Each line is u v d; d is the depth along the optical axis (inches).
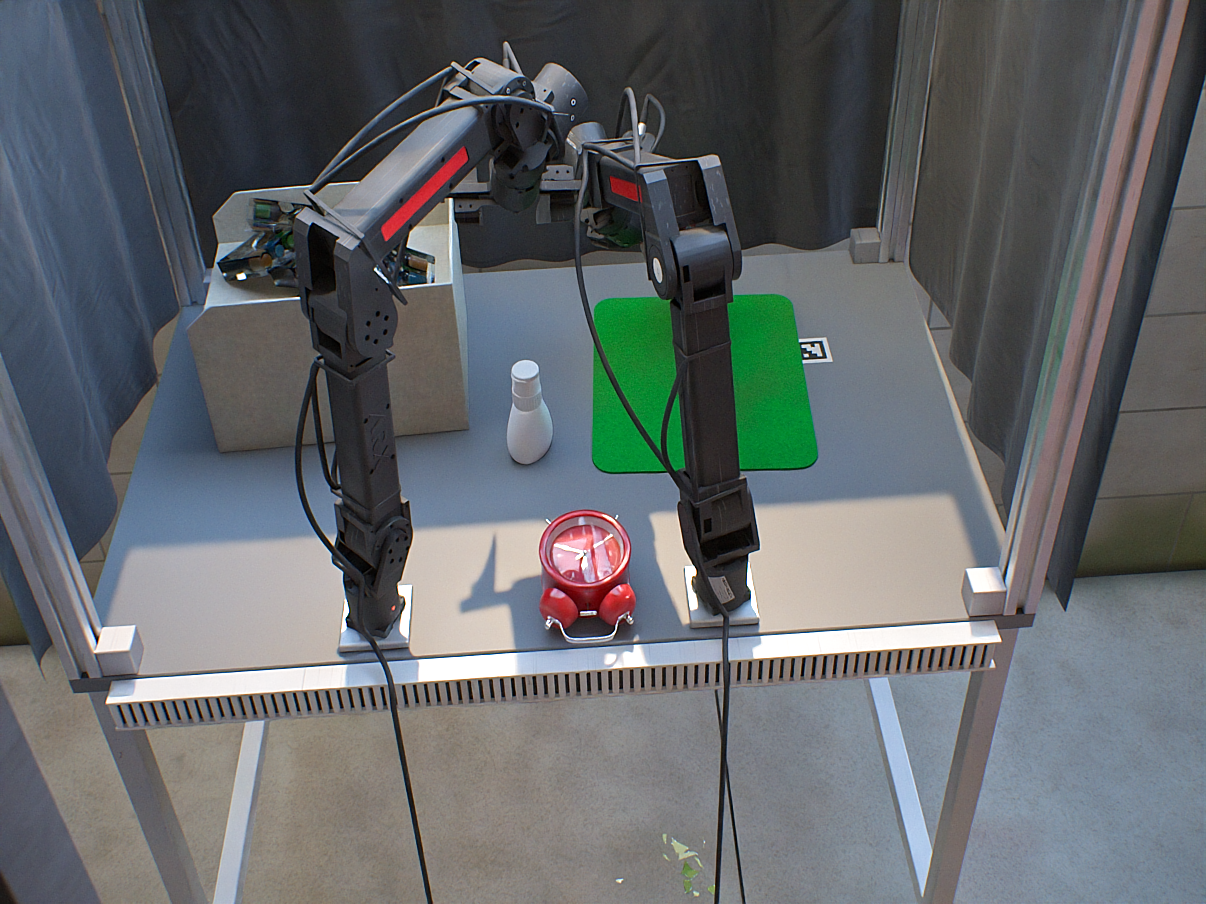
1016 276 60.60
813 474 65.30
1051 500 54.34
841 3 70.49
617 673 57.36
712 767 91.99
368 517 54.65
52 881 26.91
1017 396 62.95
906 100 71.89
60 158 61.90
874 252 77.76
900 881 85.30
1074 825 87.85
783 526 62.78
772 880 85.62
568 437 67.83
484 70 51.63
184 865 67.06
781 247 83.96
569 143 63.13
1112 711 94.38
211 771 93.00
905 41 69.85
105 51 67.12
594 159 58.86
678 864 86.66
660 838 88.08
